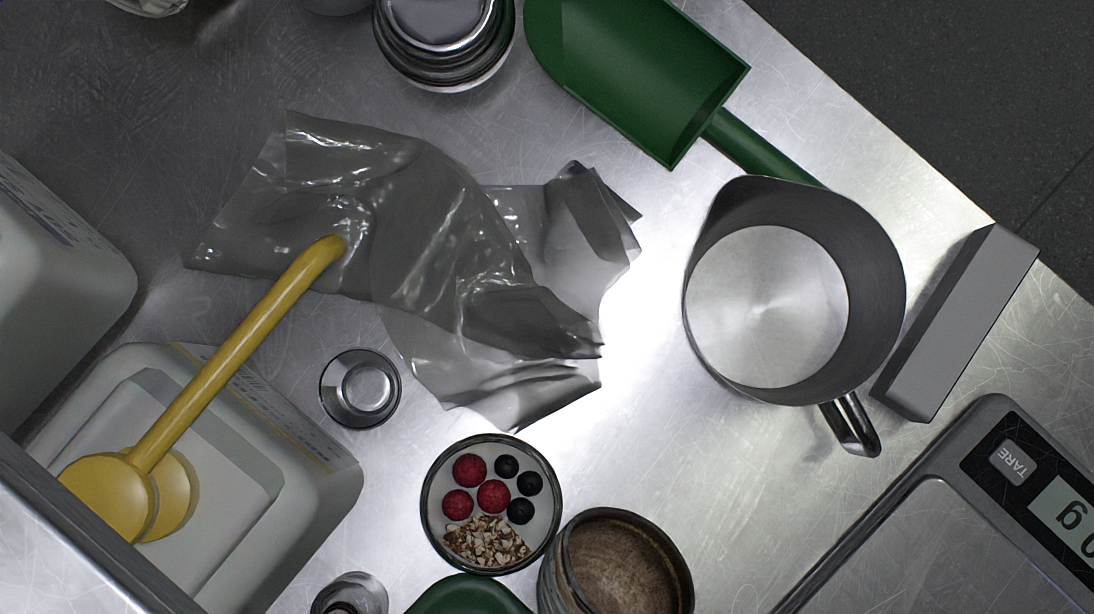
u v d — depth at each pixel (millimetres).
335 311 1160
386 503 1156
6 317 936
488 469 1113
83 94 1164
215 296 1160
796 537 1156
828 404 1121
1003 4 2073
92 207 1162
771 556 1156
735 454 1158
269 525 914
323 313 1160
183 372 930
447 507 1101
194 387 800
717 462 1158
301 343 1160
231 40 1166
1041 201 2066
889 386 1098
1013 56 2071
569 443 1158
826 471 1158
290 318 1160
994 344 1160
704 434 1158
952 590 1120
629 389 1159
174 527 870
